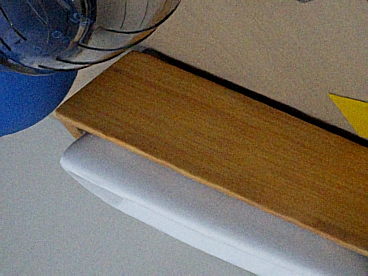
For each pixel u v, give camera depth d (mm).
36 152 526
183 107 235
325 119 233
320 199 220
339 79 195
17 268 488
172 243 431
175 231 305
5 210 518
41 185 509
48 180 507
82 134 249
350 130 232
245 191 220
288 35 183
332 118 229
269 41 193
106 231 461
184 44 228
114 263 447
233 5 181
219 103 236
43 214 496
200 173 223
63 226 482
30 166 523
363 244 212
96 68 312
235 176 223
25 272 482
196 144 228
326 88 206
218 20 196
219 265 408
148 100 236
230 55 218
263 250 221
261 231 223
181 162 225
